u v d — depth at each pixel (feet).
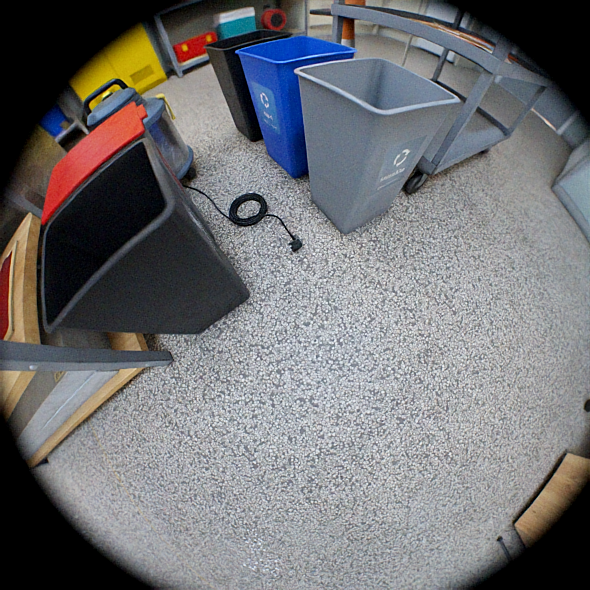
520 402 1.645
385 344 1.847
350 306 1.936
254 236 2.127
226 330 1.890
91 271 0.957
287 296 1.965
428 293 1.961
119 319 0.866
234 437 1.650
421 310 1.920
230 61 1.309
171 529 1.328
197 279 1.104
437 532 1.318
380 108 1.395
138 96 1.198
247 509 1.461
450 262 2.045
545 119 3.482
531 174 2.539
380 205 1.914
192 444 1.621
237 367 1.807
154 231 0.640
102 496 1.344
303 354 1.834
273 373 1.795
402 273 2.014
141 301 0.898
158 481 1.491
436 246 2.091
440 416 1.669
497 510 1.309
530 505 1.227
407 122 0.905
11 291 0.549
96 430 1.586
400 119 0.855
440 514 1.385
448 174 2.381
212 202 2.238
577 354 1.724
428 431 1.639
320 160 1.492
